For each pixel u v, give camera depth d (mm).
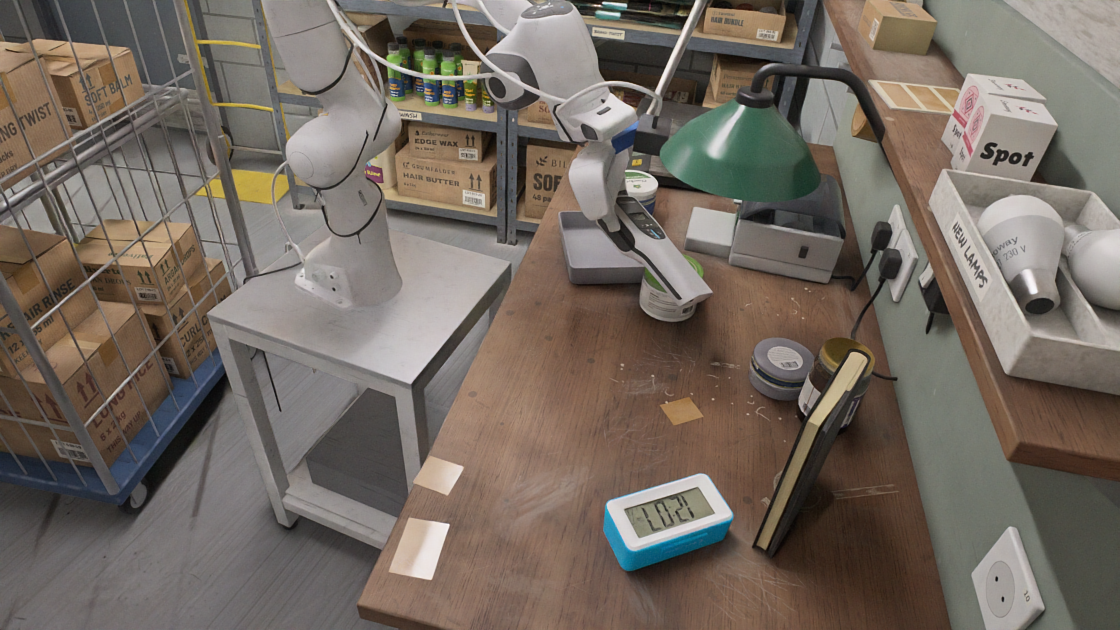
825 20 2233
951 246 546
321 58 1096
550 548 756
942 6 1060
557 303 1115
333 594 1620
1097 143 595
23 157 1303
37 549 1658
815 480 824
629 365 1005
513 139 2598
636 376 986
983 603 633
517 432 889
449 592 707
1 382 1510
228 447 1954
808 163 773
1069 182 630
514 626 682
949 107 817
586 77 898
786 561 757
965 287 507
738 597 720
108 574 1620
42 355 1344
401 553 740
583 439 886
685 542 733
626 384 972
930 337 895
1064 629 524
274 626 1548
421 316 1346
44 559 1638
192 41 1671
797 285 1195
